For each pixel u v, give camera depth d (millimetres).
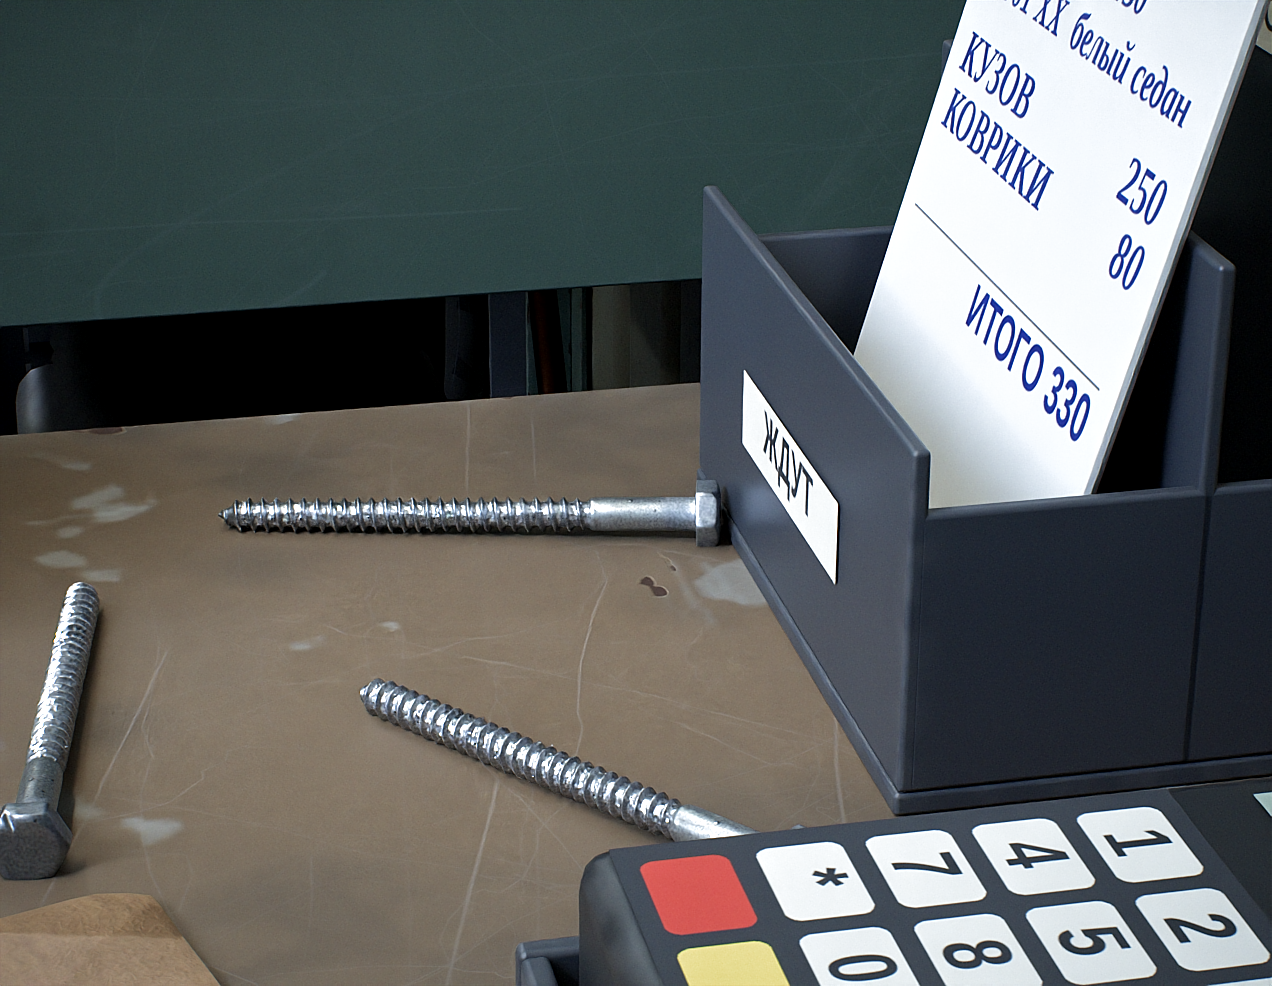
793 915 353
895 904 355
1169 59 436
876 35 642
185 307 631
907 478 423
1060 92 471
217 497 553
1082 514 430
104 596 513
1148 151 437
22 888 423
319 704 476
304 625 503
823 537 470
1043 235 468
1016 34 492
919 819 374
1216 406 427
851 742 463
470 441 579
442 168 632
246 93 616
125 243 623
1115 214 444
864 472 445
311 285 636
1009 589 432
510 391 1736
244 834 438
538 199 640
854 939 348
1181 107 429
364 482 560
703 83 637
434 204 635
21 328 1196
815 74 642
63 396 957
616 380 1581
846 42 641
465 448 576
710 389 542
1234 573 439
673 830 430
